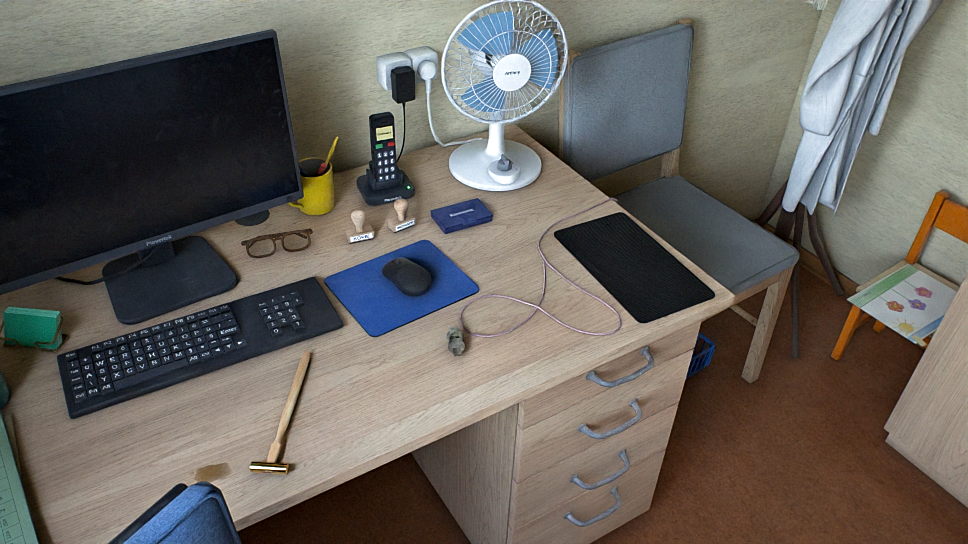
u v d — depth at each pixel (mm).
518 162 1752
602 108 1977
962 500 2010
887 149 2371
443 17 1716
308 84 1634
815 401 2270
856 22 1812
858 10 1801
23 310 1299
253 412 1213
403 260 1455
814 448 2138
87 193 1257
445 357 1317
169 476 1118
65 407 1210
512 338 1357
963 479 1930
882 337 2489
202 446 1161
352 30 1619
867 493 2030
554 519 1681
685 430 2174
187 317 1343
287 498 1098
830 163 2099
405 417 1214
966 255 2263
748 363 2293
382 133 1594
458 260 1520
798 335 2375
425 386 1265
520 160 1760
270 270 1480
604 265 1516
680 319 1407
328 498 1972
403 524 1921
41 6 1299
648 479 1828
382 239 1565
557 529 1717
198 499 831
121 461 1136
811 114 2010
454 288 1449
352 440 1177
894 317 2139
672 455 2106
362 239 1553
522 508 1575
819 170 2171
